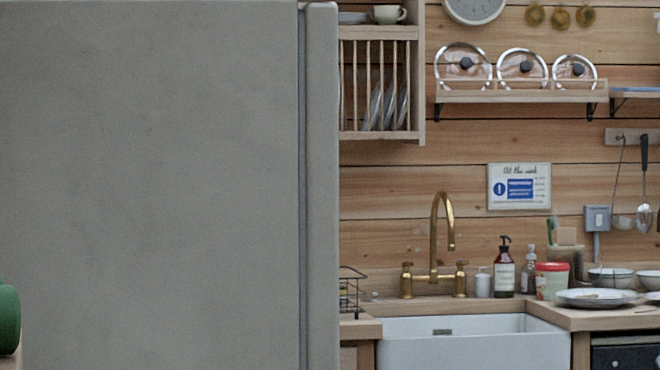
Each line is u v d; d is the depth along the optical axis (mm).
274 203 2538
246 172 2528
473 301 5264
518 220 5460
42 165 2471
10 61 2456
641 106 5520
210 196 2520
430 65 5382
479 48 5409
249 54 2521
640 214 5472
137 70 2491
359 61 5339
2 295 977
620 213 5524
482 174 5430
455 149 5410
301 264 2562
